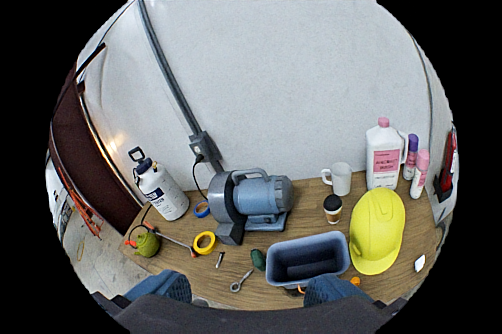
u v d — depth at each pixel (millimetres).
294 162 839
